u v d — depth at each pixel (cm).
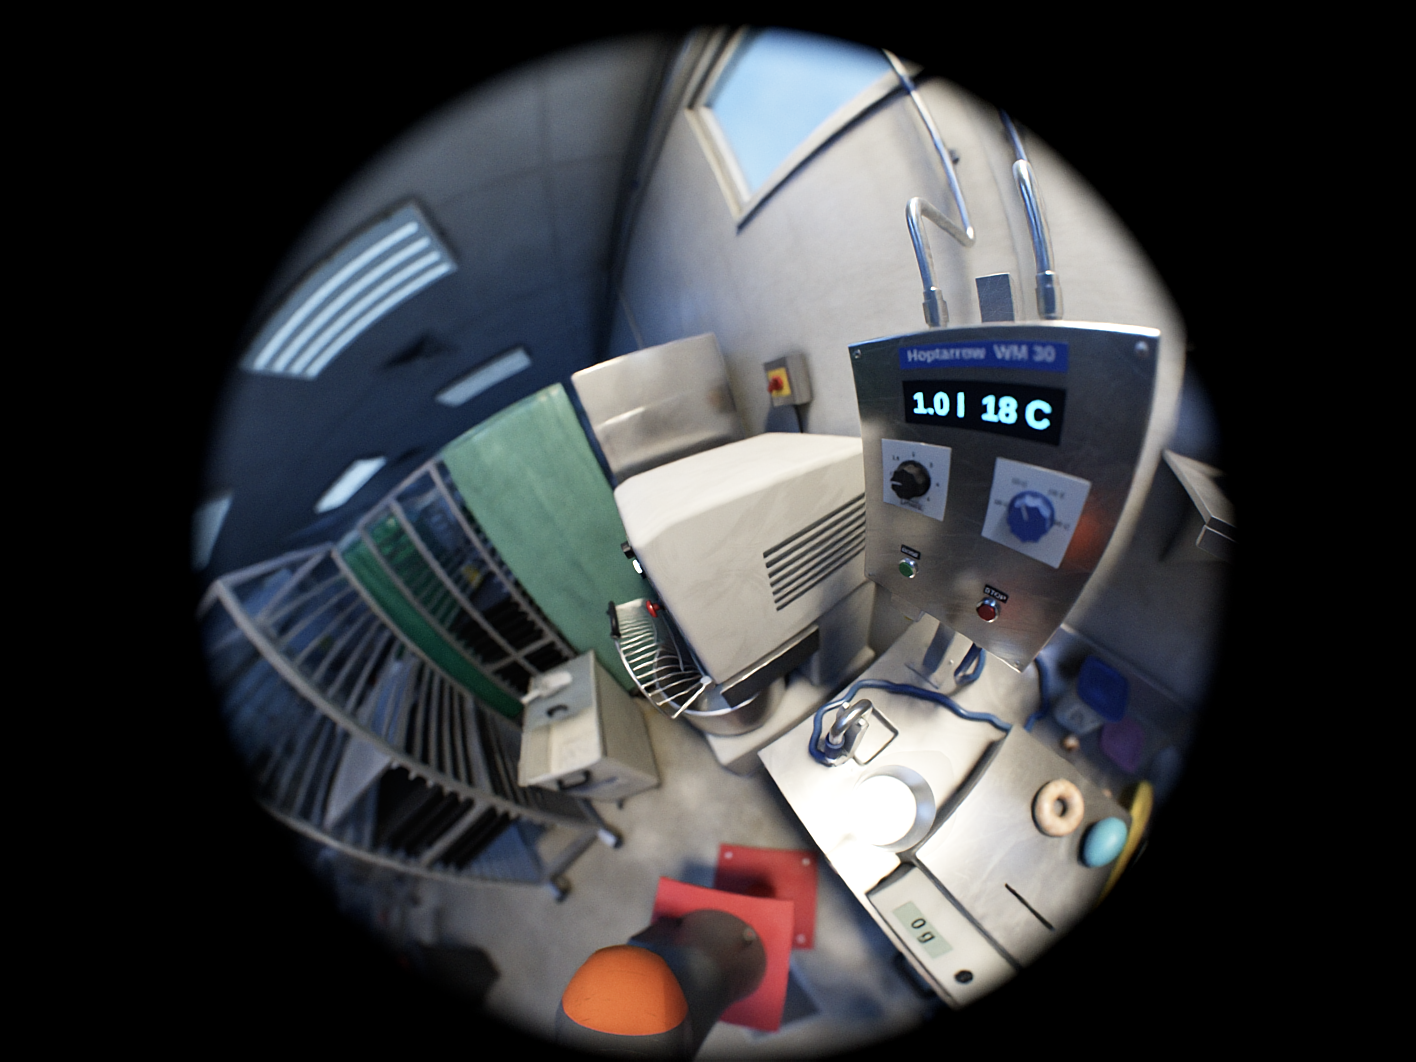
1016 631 17.3
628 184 61.7
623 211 82.3
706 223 56.9
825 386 67.9
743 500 42.5
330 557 269.2
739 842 76.5
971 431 16.0
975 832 14.7
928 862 14.9
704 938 18.4
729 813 89.3
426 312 76.8
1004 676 35.6
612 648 127.5
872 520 33.2
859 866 22.2
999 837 12.0
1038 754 17.0
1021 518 13.3
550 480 87.5
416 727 45.4
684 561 42.2
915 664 48.8
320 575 231.7
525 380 309.5
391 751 27.8
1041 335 6.8
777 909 25.4
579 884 62.1
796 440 66.1
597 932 41.1
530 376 305.6
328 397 57.1
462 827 36.8
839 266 39.4
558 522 94.2
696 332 109.0
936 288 14.3
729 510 42.1
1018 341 8.5
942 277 24.4
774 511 46.1
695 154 33.9
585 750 90.6
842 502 53.1
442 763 44.2
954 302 25.9
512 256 81.5
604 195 66.1
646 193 61.8
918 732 37.4
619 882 64.4
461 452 68.0
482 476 74.6
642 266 108.9
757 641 58.6
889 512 29.8
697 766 113.7
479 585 128.9
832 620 73.3
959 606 24.3
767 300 64.2
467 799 42.1
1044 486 11.5
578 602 110.1
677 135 29.0
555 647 117.3
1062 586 11.8
